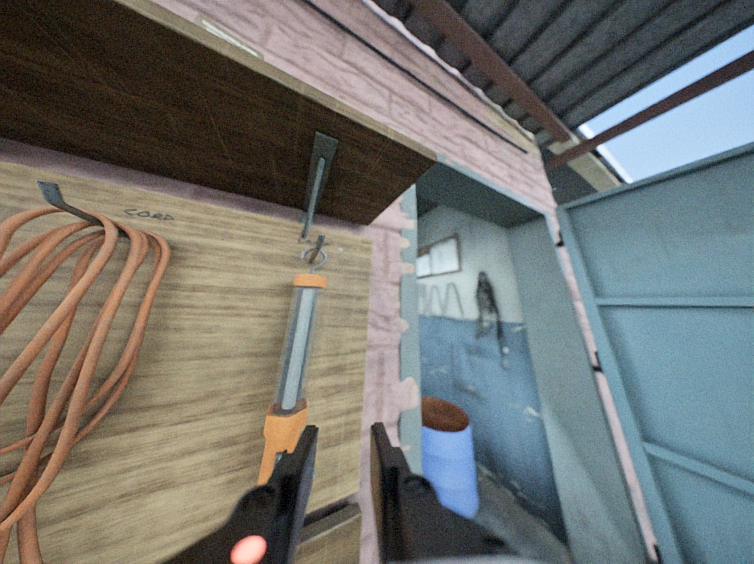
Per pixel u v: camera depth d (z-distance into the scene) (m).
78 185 0.207
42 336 0.139
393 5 0.725
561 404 0.810
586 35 0.788
